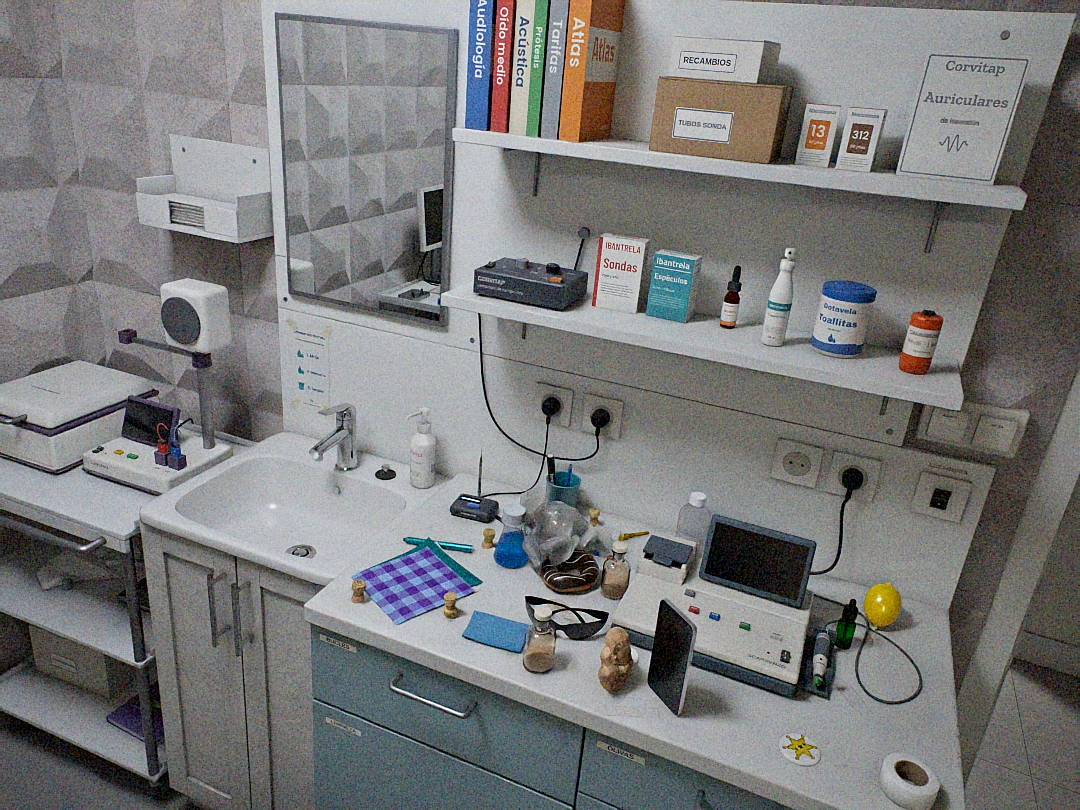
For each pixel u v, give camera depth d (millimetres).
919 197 1157
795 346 1372
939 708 1278
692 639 1152
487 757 1342
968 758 1670
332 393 1940
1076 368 1363
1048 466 1429
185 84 1859
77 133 2023
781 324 1343
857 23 1272
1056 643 2745
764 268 1447
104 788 2054
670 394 1598
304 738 1702
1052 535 1464
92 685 2143
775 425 1535
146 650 1837
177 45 1804
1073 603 2692
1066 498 1435
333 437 1790
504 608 1412
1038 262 1298
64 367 2057
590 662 1304
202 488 1769
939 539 1486
